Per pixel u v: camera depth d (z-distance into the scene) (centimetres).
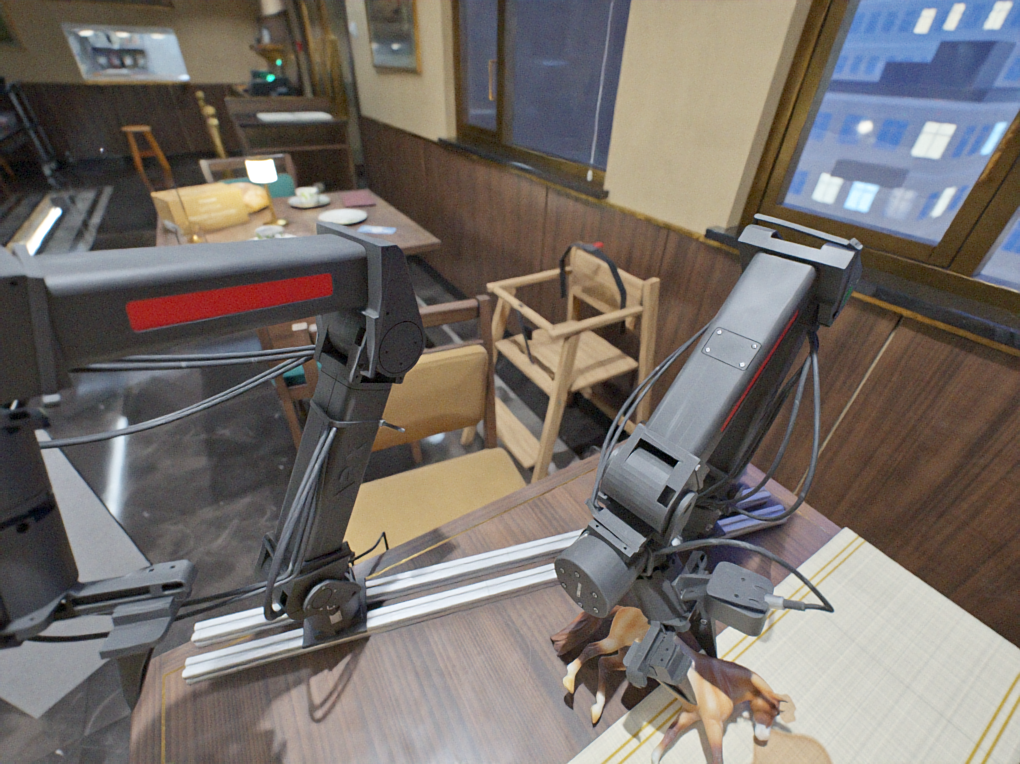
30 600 24.1
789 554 63.9
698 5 111.8
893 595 59.2
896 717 48.1
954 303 86.6
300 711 47.0
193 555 142.2
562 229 180.7
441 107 240.5
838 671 51.6
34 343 21.1
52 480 94.4
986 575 94.0
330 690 48.6
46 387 21.9
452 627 54.4
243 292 28.2
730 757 44.9
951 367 89.1
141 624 26.7
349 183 319.9
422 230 177.1
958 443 91.6
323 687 48.8
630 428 169.6
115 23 539.5
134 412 196.6
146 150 583.7
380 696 48.3
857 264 37.9
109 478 166.3
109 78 546.7
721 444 52.4
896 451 101.6
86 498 101.0
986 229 84.3
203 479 167.3
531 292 214.3
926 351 91.8
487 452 117.2
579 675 50.5
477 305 99.0
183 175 560.2
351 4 307.5
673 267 139.5
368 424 41.3
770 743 45.9
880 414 102.2
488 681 49.8
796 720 47.6
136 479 166.3
